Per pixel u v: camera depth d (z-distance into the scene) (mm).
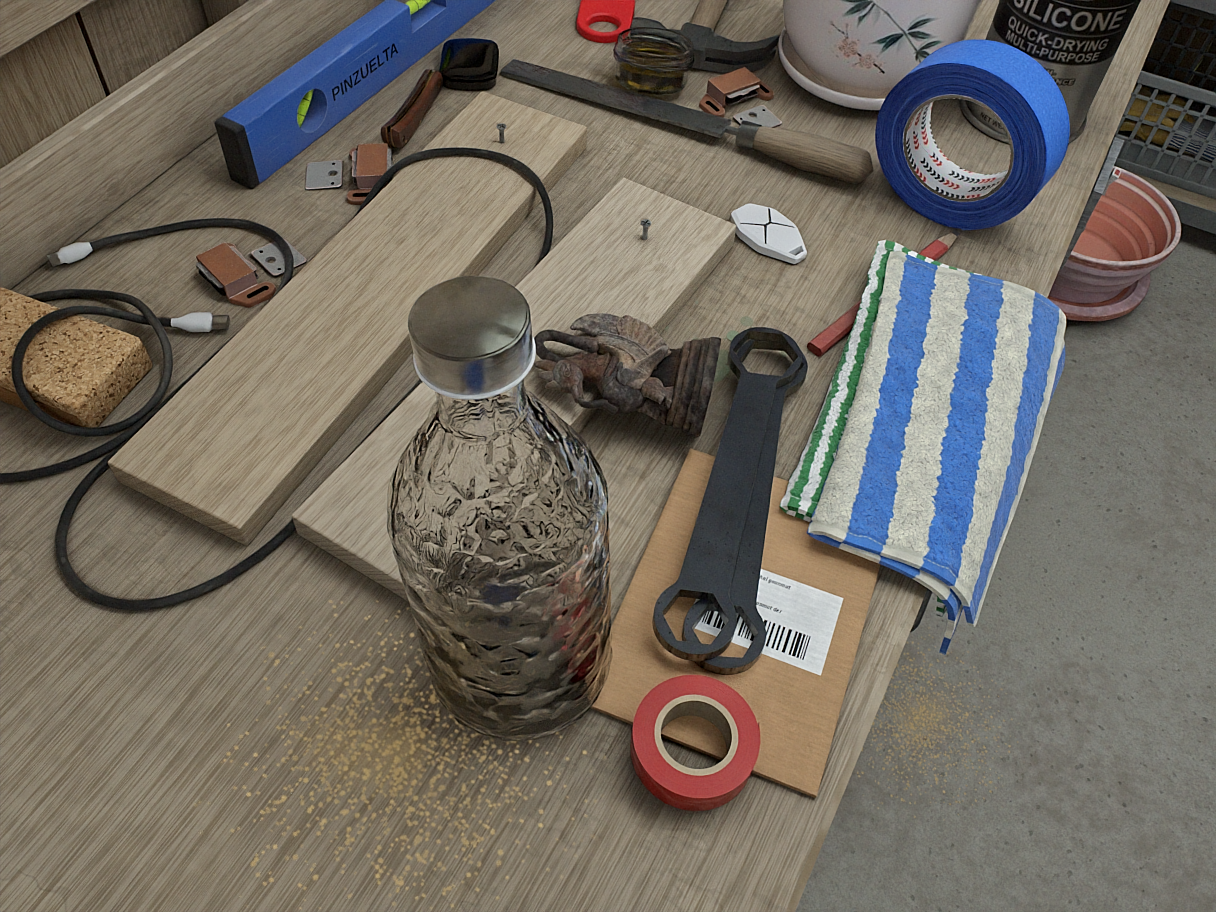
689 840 499
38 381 621
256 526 590
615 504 616
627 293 696
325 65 789
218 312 700
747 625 564
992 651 1561
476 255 715
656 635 548
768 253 748
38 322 636
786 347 676
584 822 503
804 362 673
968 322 681
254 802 503
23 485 611
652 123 844
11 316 652
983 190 751
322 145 813
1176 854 1388
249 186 775
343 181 787
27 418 641
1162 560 1669
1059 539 1687
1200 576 1653
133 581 574
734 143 831
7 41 650
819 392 675
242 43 801
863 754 1457
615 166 809
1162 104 1974
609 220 740
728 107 861
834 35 802
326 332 665
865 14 777
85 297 703
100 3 749
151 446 606
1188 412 1862
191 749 518
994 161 828
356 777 512
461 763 518
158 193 772
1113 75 908
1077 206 798
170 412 622
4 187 668
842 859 1369
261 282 719
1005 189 727
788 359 691
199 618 562
